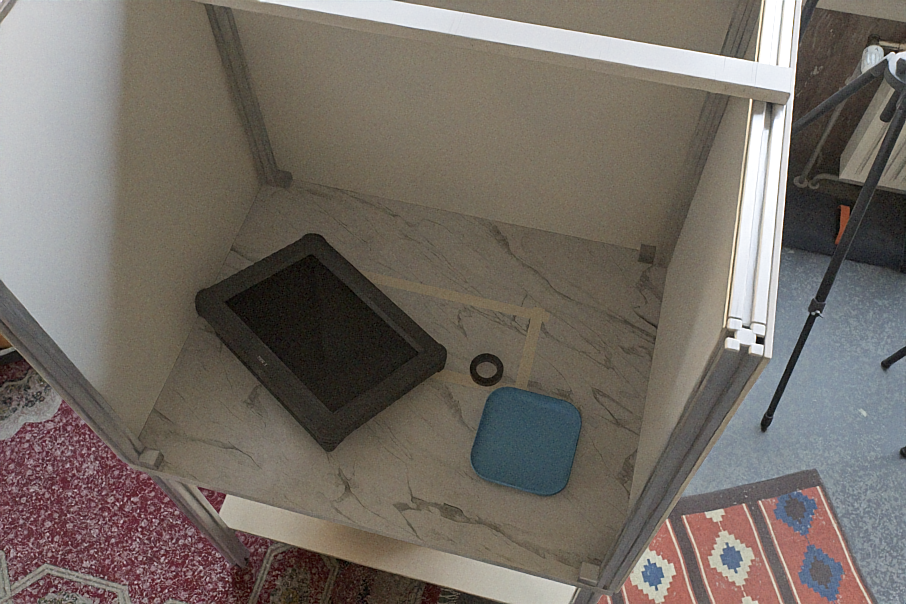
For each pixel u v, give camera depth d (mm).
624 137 1451
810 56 2408
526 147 1536
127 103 1253
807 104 2551
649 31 1256
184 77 1396
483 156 1587
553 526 1416
